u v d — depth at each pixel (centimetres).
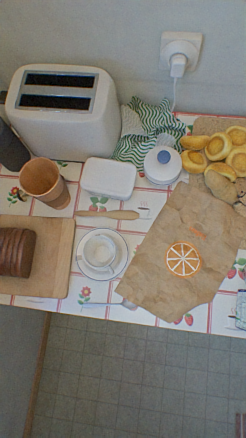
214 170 62.1
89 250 65.5
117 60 64.1
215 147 68.4
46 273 65.6
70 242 67.2
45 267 66.0
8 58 67.6
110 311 63.8
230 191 63.7
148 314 63.1
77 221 70.1
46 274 65.5
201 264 64.4
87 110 56.8
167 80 68.3
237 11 49.6
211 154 69.2
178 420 120.2
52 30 58.4
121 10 52.2
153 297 62.6
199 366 125.3
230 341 127.2
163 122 75.3
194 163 65.8
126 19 53.9
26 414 118.3
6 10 55.2
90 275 64.9
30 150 72.4
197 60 61.2
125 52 61.6
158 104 77.6
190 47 55.5
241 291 60.4
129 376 126.2
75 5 52.4
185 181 71.0
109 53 62.4
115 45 60.1
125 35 57.4
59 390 126.6
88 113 56.6
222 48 57.4
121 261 65.4
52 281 65.0
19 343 104.4
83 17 54.6
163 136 69.8
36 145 67.3
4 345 92.7
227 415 119.4
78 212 70.0
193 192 69.0
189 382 123.9
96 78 58.8
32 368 120.1
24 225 69.1
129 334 131.1
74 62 66.3
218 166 63.6
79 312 64.2
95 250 66.7
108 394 124.8
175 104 76.7
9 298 66.2
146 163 65.7
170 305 60.5
